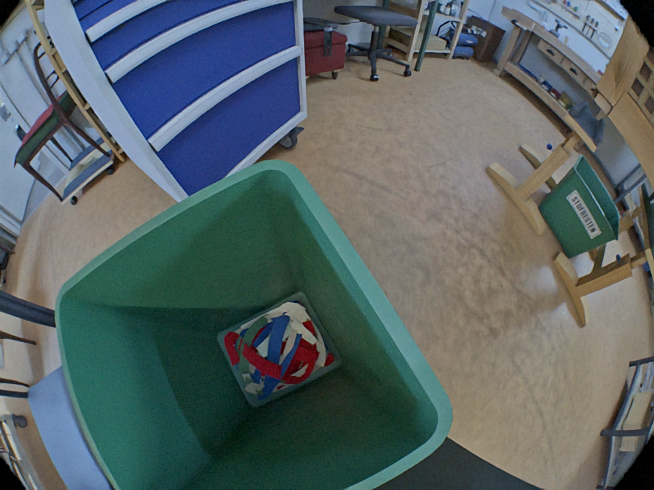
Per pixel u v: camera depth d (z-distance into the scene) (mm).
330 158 992
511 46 1272
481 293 741
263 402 601
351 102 1184
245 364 613
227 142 627
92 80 204
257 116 667
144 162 512
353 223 858
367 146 1027
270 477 179
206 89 448
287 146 998
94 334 230
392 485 212
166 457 202
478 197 921
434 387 162
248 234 345
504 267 780
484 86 1460
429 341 680
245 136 678
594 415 362
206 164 605
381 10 991
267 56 533
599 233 543
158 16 220
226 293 476
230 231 315
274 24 455
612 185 1115
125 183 971
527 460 397
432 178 956
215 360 585
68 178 901
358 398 335
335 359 662
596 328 603
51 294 692
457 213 882
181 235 263
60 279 733
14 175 776
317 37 974
